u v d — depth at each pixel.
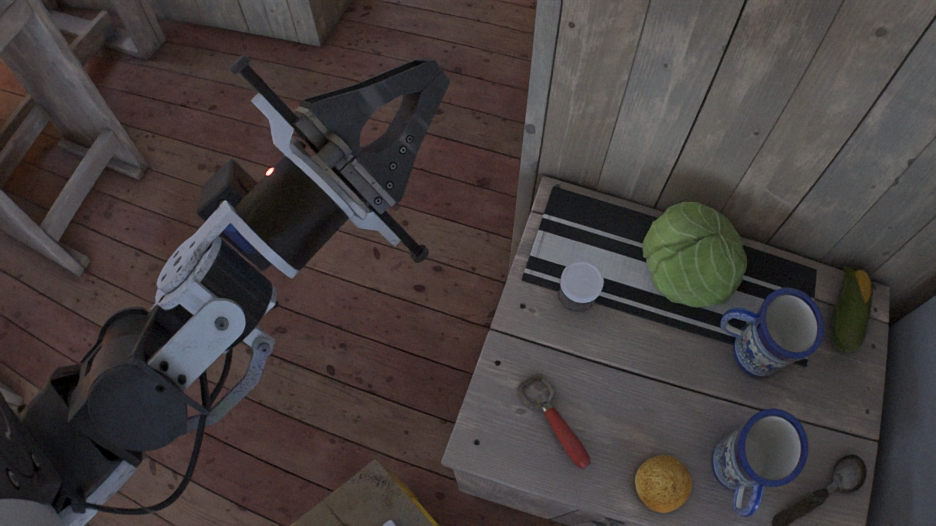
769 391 0.787
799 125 0.671
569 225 0.906
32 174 1.666
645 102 0.744
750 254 0.880
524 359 0.819
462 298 1.463
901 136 0.609
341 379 1.376
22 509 0.159
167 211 1.587
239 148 1.677
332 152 0.350
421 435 1.317
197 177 1.636
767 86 0.643
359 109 0.360
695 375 0.802
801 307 0.738
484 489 0.987
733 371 0.803
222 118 1.730
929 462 0.643
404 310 1.452
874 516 0.722
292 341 1.418
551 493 0.737
